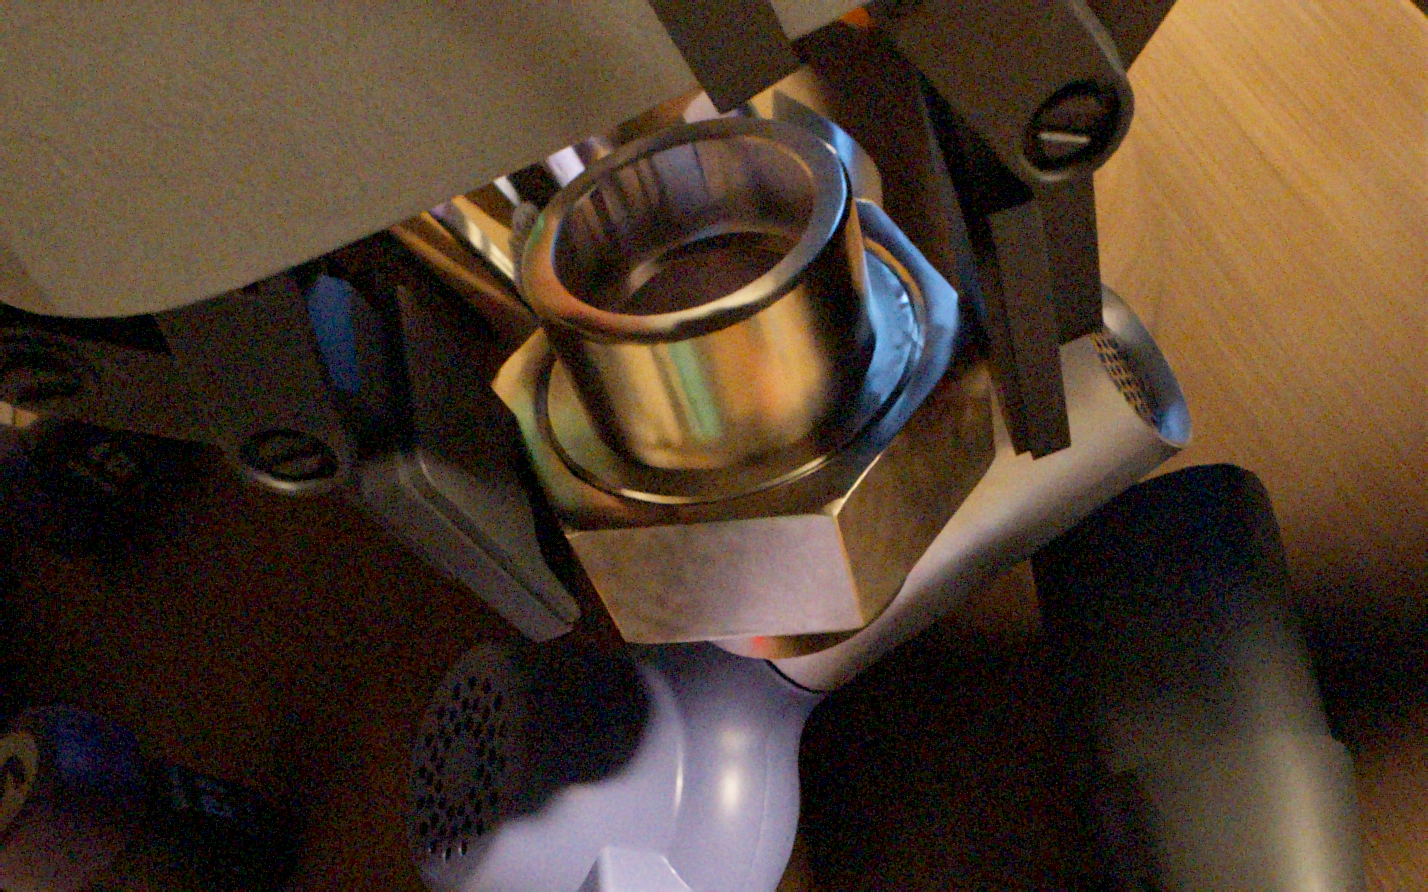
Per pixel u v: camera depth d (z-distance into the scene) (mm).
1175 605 229
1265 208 309
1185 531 233
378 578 467
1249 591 227
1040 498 216
